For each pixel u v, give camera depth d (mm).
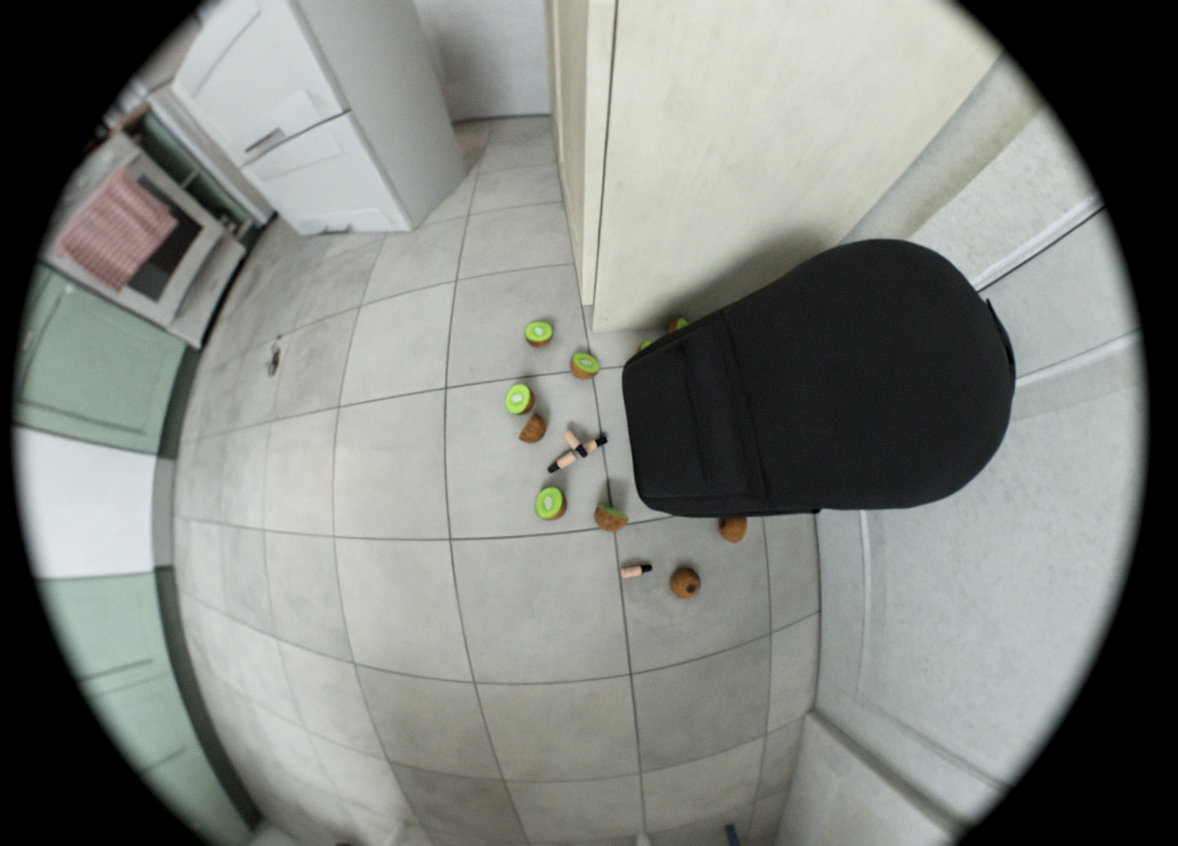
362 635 360
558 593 401
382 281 570
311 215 563
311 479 438
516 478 450
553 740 318
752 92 112
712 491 255
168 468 387
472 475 450
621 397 488
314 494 430
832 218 230
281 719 253
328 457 451
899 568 226
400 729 303
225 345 543
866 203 190
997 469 105
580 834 225
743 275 367
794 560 408
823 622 356
